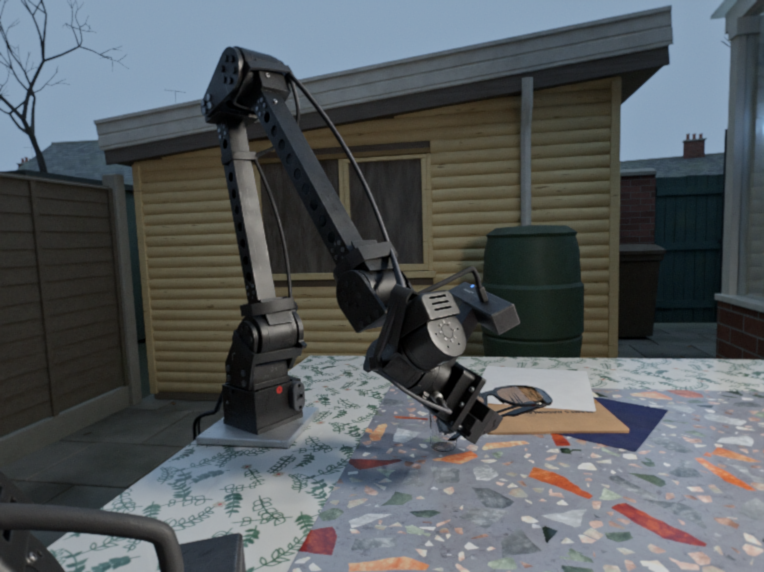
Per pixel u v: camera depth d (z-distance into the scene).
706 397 0.905
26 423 2.970
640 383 1.003
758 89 2.165
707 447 0.699
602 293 3.233
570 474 0.634
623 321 5.482
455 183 3.328
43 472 2.719
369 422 0.839
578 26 2.932
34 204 3.023
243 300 3.713
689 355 4.763
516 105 3.208
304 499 0.596
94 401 3.476
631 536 0.501
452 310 0.549
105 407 3.576
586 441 0.732
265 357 0.761
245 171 0.794
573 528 0.518
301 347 0.788
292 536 0.522
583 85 3.120
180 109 3.472
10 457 2.852
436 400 0.574
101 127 3.601
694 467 0.642
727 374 1.045
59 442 3.137
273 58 0.746
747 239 2.260
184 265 3.772
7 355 2.858
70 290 3.304
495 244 2.839
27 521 0.124
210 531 0.536
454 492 0.599
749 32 2.157
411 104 3.189
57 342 3.196
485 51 3.057
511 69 3.039
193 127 3.468
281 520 0.552
